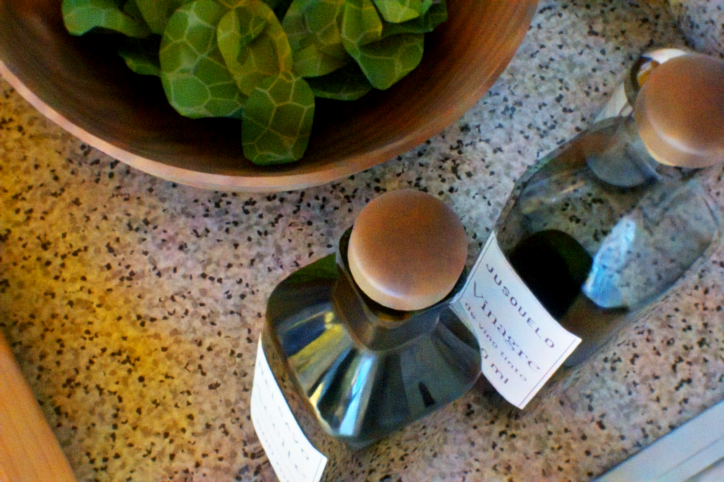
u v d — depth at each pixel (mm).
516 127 681
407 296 381
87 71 636
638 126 416
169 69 634
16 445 584
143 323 629
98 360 622
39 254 636
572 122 685
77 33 632
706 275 664
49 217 642
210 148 631
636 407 638
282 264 645
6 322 623
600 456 629
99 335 625
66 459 586
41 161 651
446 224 387
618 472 621
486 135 678
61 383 616
